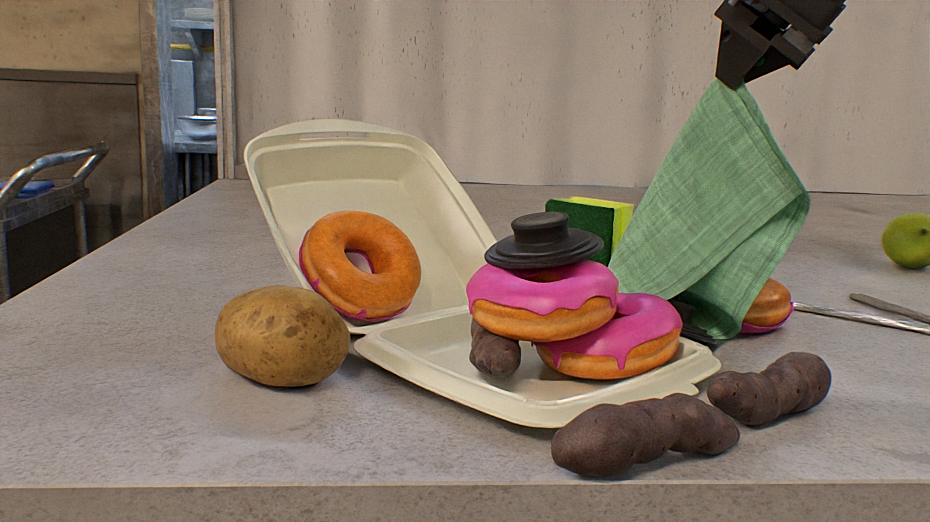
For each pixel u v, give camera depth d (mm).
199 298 733
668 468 439
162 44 1953
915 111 1682
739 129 614
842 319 744
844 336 692
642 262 646
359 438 461
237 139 1584
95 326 643
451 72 1609
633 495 425
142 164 1971
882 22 1647
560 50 1603
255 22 1537
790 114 1663
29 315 665
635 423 416
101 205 1980
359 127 754
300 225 697
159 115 1948
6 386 517
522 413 462
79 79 1908
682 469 438
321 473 419
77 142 1942
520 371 572
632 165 1661
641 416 421
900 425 509
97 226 1990
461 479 418
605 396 480
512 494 419
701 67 1629
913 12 1638
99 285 764
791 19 539
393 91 1585
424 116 1607
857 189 1723
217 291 759
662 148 1681
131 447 440
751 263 622
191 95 3702
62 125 1930
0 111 1909
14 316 661
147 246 940
